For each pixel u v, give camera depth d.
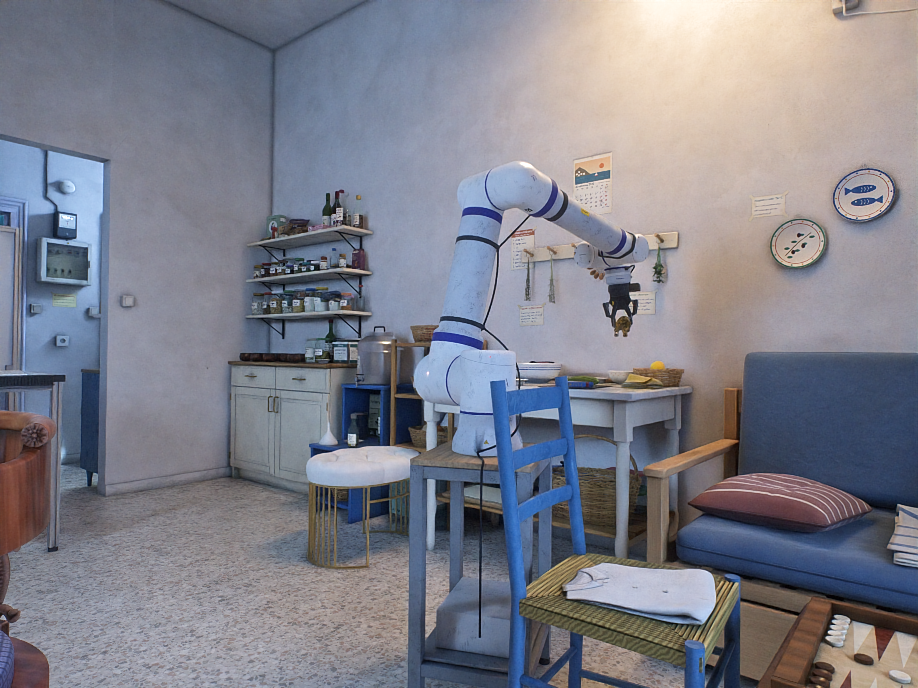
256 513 3.465
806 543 1.690
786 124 2.458
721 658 1.210
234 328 4.518
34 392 4.736
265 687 1.676
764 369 2.344
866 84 2.287
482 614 1.582
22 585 2.378
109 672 1.745
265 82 4.721
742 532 1.773
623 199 2.899
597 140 2.991
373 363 3.548
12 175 4.624
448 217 3.599
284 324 4.634
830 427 2.169
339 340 3.958
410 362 3.779
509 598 1.687
